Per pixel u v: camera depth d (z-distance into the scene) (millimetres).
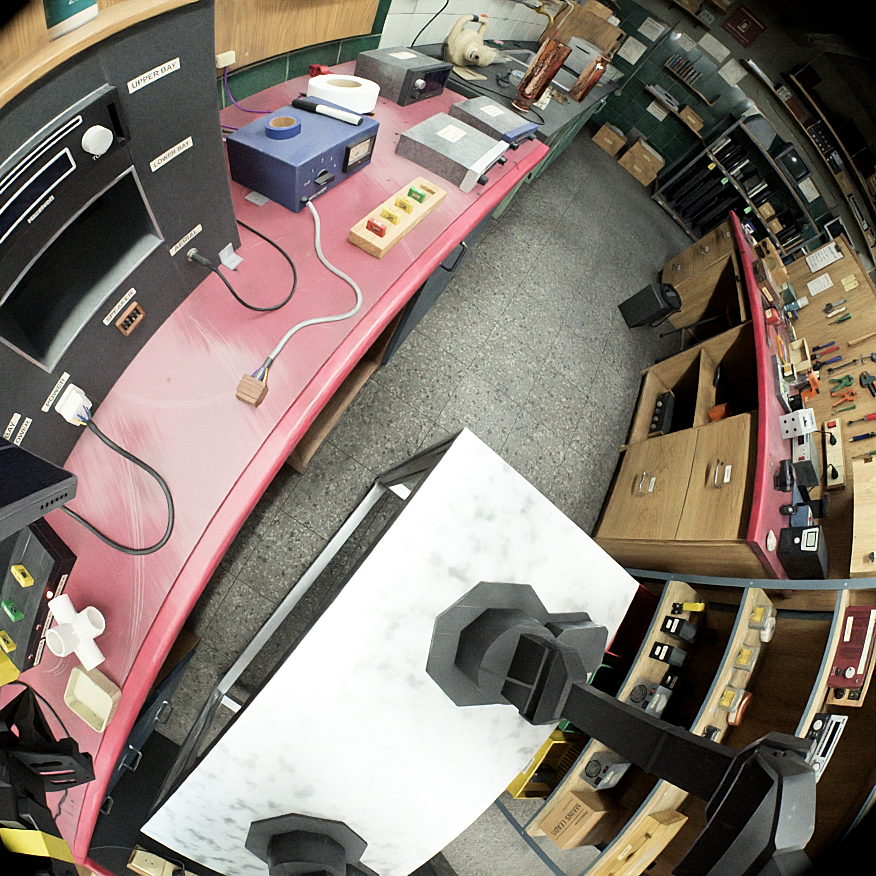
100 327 259
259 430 379
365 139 423
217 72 349
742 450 877
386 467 1274
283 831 279
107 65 70
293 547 1123
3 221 79
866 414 632
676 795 483
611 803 665
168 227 267
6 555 202
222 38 279
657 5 869
